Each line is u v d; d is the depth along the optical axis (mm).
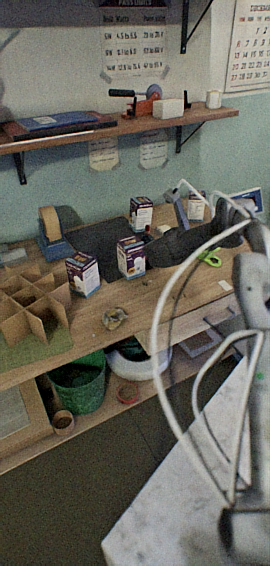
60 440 1220
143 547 484
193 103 1227
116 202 1333
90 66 1014
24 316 794
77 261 892
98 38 984
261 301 471
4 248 1133
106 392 1379
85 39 969
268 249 487
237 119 1403
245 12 1157
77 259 900
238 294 491
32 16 882
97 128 935
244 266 475
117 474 1282
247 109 1400
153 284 987
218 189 1576
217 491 396
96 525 1153
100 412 1306
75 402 1214
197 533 495
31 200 1155
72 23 933
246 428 622
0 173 1056
